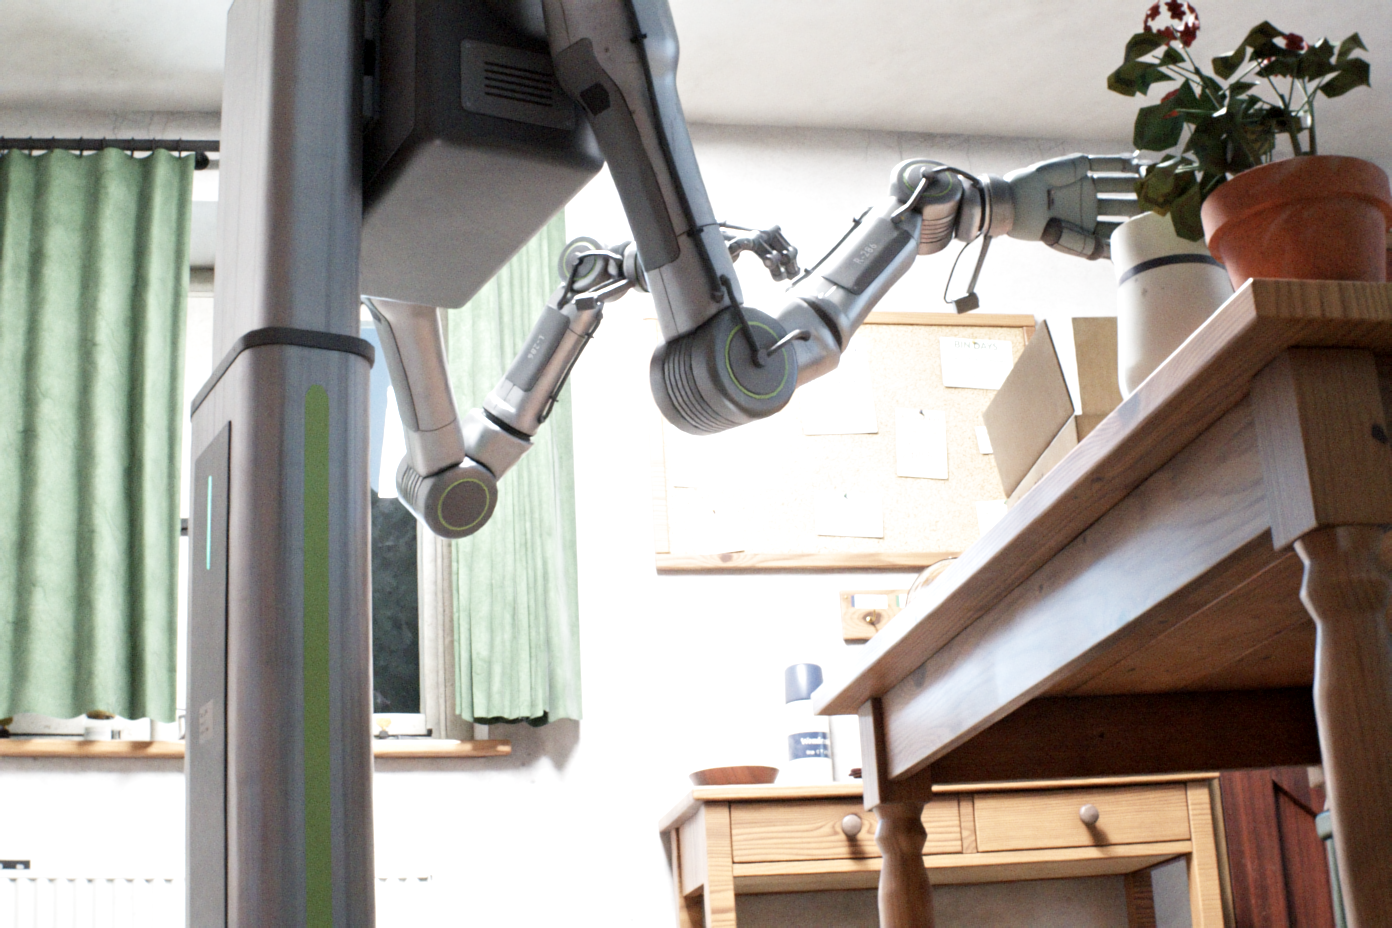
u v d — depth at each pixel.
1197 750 2.295
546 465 3.641
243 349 1.683
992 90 3.982
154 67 3.709
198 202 3.822
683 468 3.772
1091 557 1.612
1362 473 1.226
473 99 1.771
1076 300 4.061
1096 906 3.617
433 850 3.456
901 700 2.141
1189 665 2.173
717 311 1.738
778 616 3.716
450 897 3.431
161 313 3.646
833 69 3.875
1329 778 1.187
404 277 2.014
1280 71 1.394
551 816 3.513
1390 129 4.206
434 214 1.882
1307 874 3.762
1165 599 1.469
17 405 3.552
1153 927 3.552
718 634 3.684
